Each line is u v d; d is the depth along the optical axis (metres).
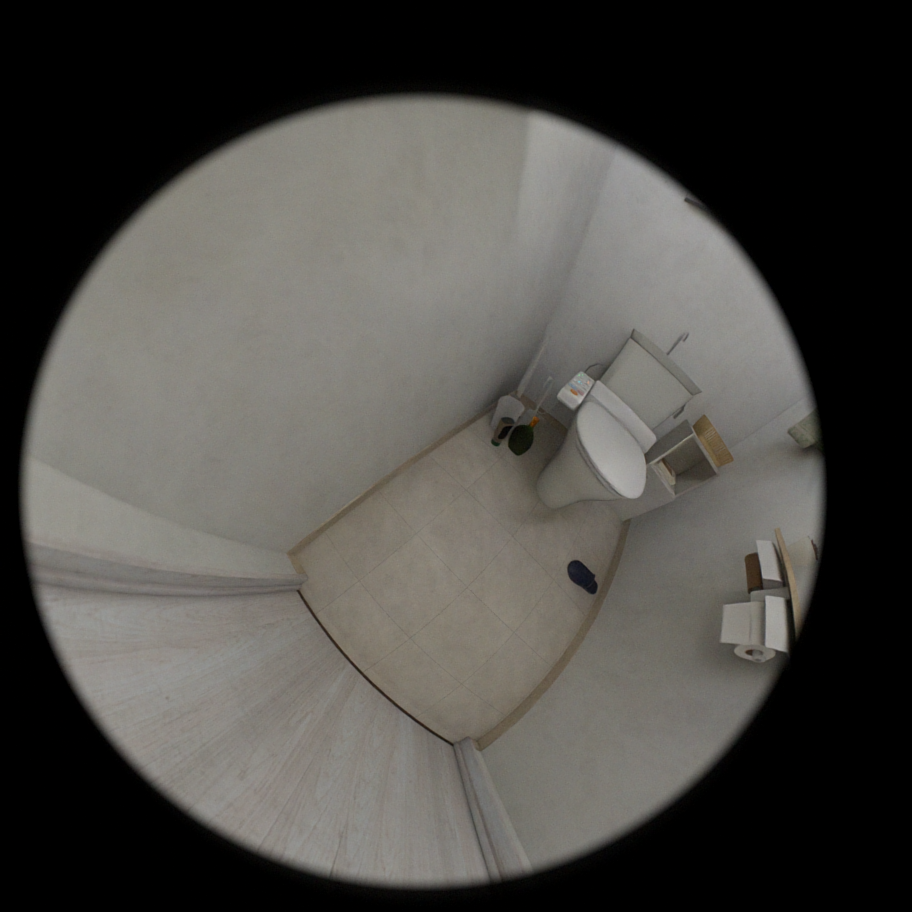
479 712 0.413
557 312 0.564
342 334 0.246
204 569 0.208
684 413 0.328
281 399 0.259
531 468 0.905
